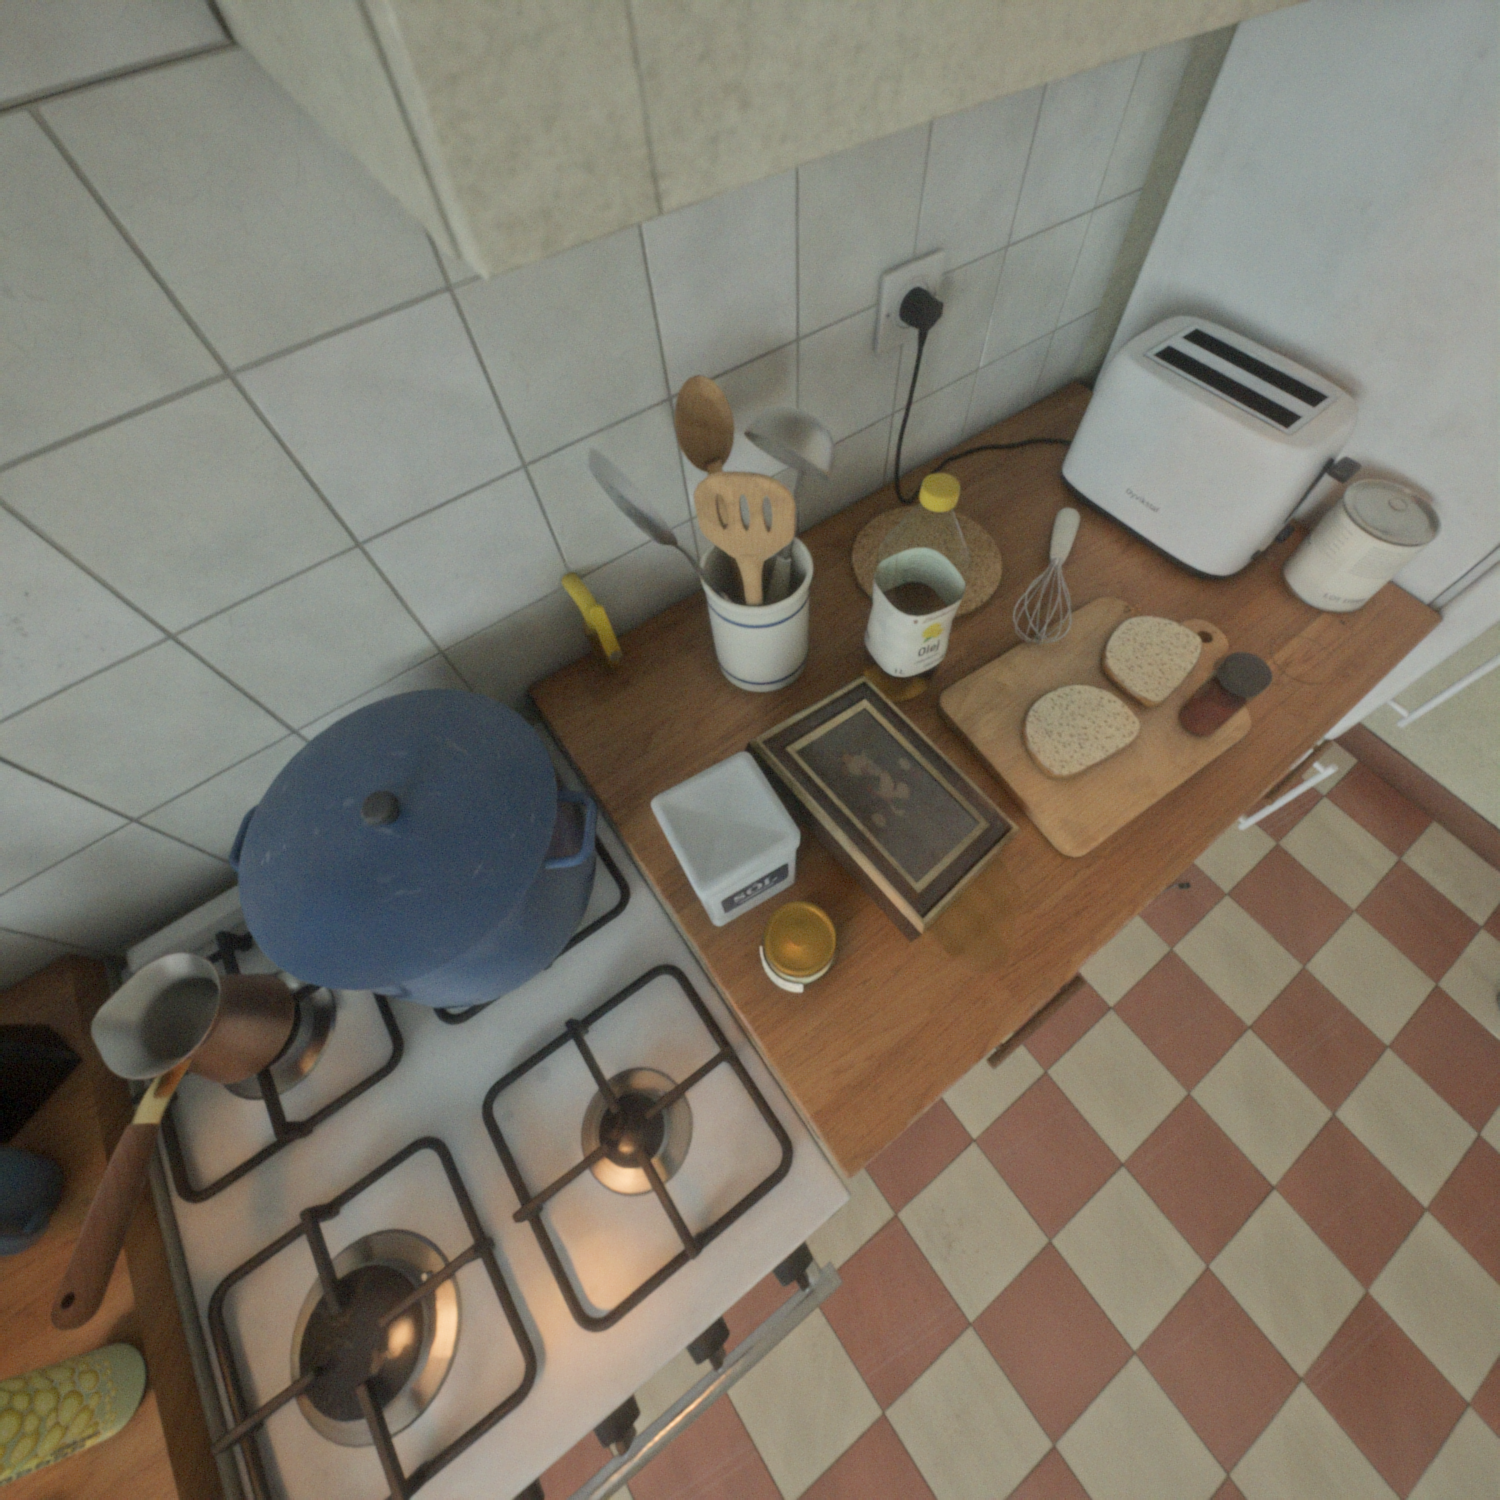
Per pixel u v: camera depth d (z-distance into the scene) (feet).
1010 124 2.066
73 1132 1.851
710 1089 2.015
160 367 1.274
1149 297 2.907
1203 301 2.738
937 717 2.442
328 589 1.812
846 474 2.839
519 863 1.702
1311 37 2.045
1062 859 2.166
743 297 1.949
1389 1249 3.900
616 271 1.678
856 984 1.997
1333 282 2.350
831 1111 1.835
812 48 0.629
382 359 1.503
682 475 2.297
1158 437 2.501
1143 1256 3.942
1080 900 2.099
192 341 1.277
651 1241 1.832
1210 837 2.186
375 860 1.681
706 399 1.881
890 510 2.932
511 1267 1.810
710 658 2.602
